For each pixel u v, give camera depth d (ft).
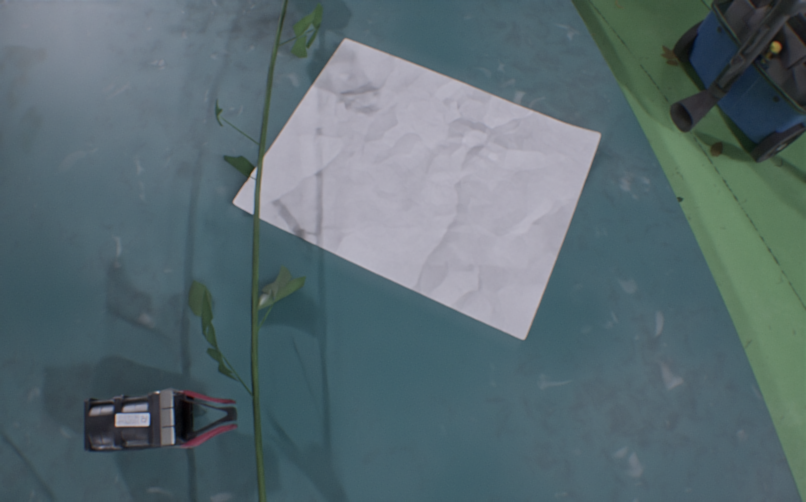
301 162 1.625
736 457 1.326
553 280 1.505
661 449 1.336
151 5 1.868
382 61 1.772
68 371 1.380
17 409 1.335
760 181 4.584
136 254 1.510
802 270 4.268
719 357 1.428
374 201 1.582
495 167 1.632
